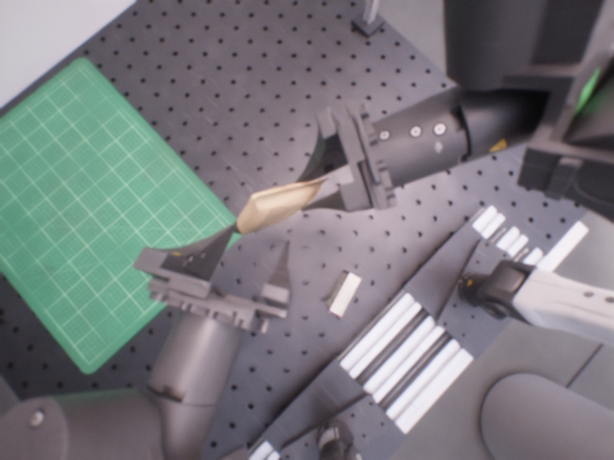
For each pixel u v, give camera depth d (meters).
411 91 0.596
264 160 0.574
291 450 0.451
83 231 0.551
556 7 0.105
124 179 0.565
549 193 0.147
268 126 0.584
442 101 0.169
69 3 0.542
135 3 0.621
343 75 0.600
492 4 0.110
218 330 0.187
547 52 0.118
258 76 0.599
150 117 0.586
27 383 0.525
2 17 0.491
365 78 0.600
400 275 0.545
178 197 0.561
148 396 0.169
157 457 0.136
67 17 0.556
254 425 0.508
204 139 0.580
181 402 0.167
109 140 0.576
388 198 0.176
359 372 0.483
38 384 0.515
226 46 0.608
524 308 0.329
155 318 0.532
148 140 0.576
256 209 0.233
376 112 0.589
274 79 0.598
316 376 0.479
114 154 0.572
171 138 0.580
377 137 0.183
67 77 0.594
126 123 0.581
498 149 0.172
